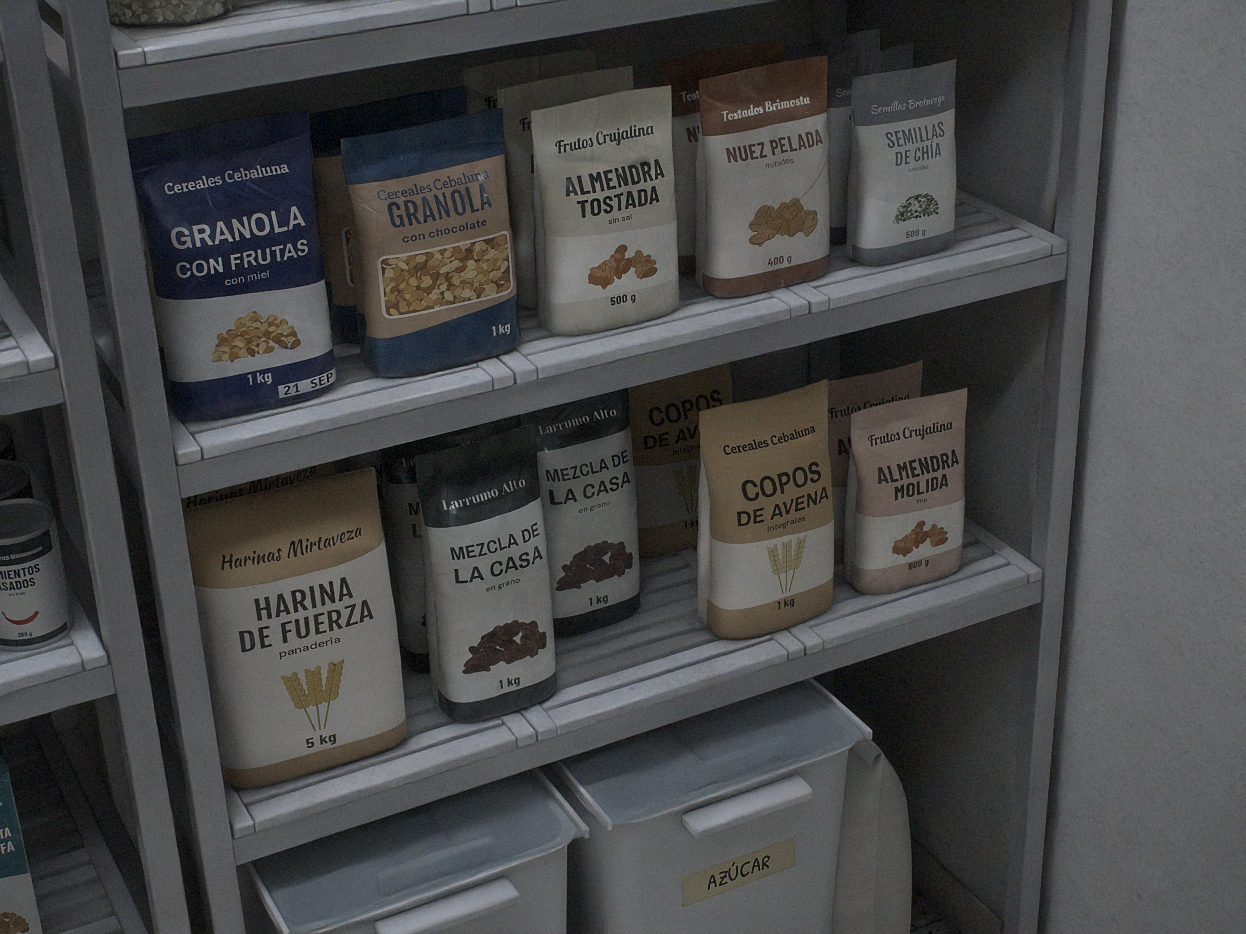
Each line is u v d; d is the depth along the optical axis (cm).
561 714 196.9
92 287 198.7
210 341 166.4
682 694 201.6
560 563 205.0
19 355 156.1
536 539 191.3
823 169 189.6
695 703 203.1
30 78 146.8
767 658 205.1
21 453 207.6
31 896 179.3
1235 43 181.5
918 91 192.9
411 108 179.4
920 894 271.3
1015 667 238.5
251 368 168.9
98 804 210.3
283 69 156.1
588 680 203.4
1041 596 221.3
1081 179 199.1
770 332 188.8
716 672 202.9
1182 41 187.7
